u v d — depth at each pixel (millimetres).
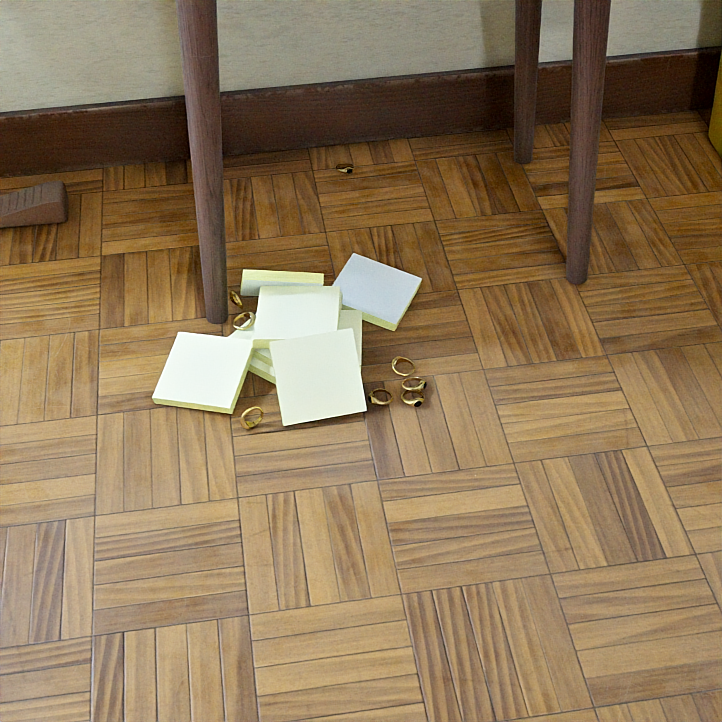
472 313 1171
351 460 1030
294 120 1368
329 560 950
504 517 980
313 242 1262
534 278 1210
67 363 1128
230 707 855
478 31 1340
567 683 864
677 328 1149
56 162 1359
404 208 1304
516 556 950
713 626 898
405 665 878
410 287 1187
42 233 1282
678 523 972
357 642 893
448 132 1411
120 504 998
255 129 1369
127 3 1256
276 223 1288
